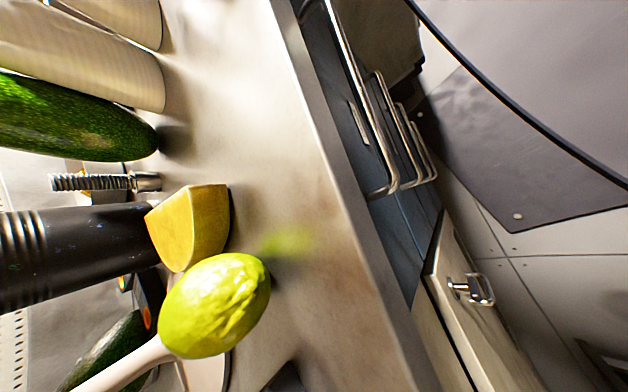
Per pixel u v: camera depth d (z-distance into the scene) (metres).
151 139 0.229
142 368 0.195
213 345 0.101
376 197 0.165
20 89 0.173
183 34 0.172
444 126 0.797
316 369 0.123
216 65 0.152
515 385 0.344
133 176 0.248
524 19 0.151
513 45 0.153
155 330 0.280
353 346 0.104
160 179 0.260
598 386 0.704
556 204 0.666
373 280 0.094
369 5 0.395
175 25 0.177
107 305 0.385
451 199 0.820
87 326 0.369
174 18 0.175
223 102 0.154
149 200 0.292
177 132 0.212
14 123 0.171
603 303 0.665
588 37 0.139
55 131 0.181
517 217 0.704
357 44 0.462
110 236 0.233
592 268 0.662
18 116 0.171
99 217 0.236
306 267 0.119
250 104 0.134
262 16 0.117
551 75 0.145
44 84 0.184
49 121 0.178
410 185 0.285
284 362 0.142
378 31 0.454
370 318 0.096
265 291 0.120
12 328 0.346
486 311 0.463
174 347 0.100
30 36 0.165
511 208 0.717
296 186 0.117
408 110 0.879
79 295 0.372
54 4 0.246
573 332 0.704
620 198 0.615
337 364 0.112
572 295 0.689
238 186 0.157
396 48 0.524
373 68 0.558
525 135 0.683
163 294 0.289
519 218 0.703
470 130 0.754
